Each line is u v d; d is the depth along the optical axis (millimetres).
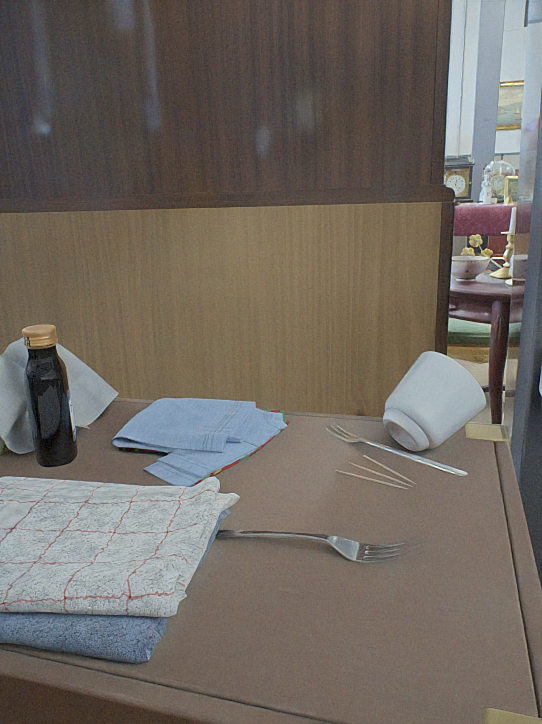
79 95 1114
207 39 1020
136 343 1234
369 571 415
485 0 3774
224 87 1034
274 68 1002
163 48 1045
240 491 531
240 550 444
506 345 1620
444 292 1027
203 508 424
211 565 427
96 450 628
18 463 603
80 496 467
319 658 339
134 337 1231
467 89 5563
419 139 970
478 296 1616
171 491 460
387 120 975
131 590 340
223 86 1034
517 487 523
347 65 969
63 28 1086
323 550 440
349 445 619
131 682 327
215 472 561
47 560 385
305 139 1021
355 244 1047
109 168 1139
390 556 431
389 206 1013
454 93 5603
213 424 643
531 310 892
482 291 1603
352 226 1040
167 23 1031
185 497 450
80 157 1150
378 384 1109
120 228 1169
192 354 1204
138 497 456
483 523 469
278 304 1120
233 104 1038
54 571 365
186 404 698
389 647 345
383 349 1087
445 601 382
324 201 1041
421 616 369
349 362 1113
